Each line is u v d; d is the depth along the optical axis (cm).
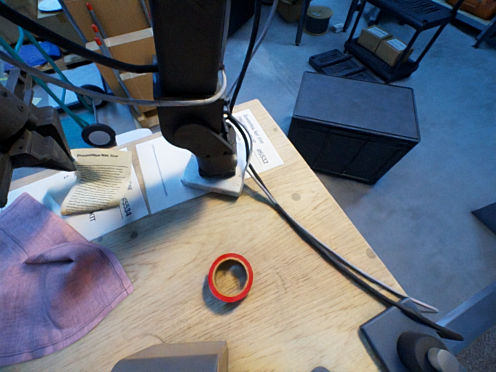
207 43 15.4
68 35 181.4
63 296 23.1
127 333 23.3
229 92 26.8
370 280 25.5
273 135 37.1
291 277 25.8
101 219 29.8
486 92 175.1
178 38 14.8
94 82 177.2
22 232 28.8
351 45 194.6
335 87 116.3
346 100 111.0
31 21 11.0
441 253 112.8
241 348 22.4
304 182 32.3
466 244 114.9
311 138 115.8
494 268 108.7
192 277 26.0
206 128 20.6
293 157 34.7
